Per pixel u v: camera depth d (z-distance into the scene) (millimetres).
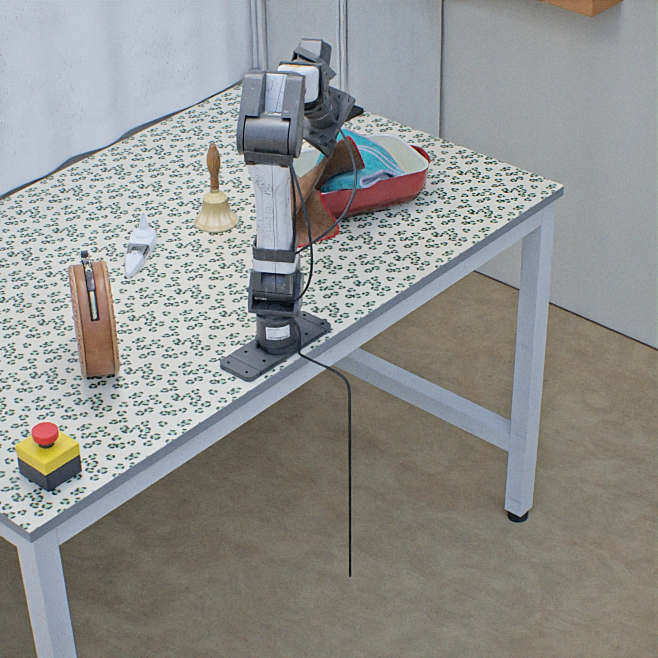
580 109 3850
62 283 2764
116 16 3104
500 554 3369
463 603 3245
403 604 3249
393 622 3204
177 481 3599
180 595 3287
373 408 3816
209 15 3289
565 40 3787
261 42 3387
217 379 2516
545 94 3905
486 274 4318
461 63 4050
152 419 2431
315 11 3616
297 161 2989
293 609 3245
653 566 3320
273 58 3566
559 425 3744
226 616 3231
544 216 3028
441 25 4039
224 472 3624
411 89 4016
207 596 3284
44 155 3081
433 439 3709
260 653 3138
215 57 3350
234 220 2916
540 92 3913
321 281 2752
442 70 4105
